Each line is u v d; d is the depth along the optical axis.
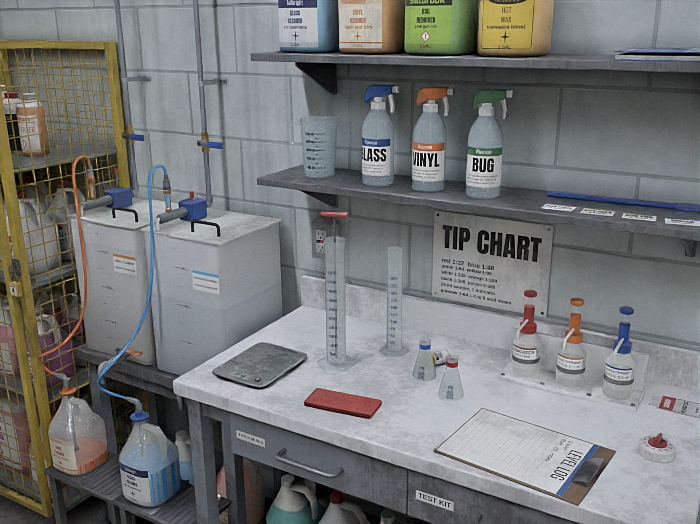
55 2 2.631
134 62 2.518
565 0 1.762
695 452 1.580
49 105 2.798
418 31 1.768
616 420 1.707
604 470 1.520
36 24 2.712
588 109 1.804
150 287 2.233
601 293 1.913
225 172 2.447
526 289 2.012
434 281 2.151
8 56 2.841
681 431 1.660
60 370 2.604
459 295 2.122
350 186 1.977
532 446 1.599
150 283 2.231
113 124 2.591
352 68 2.101
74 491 2.755
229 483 2.353
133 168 2.525
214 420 2.813
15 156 2.457
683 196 1.748
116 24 2.382
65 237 2.572
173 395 2.389
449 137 2.009
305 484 2.556
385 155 1.942
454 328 2.136
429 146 1.855
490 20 1.674
